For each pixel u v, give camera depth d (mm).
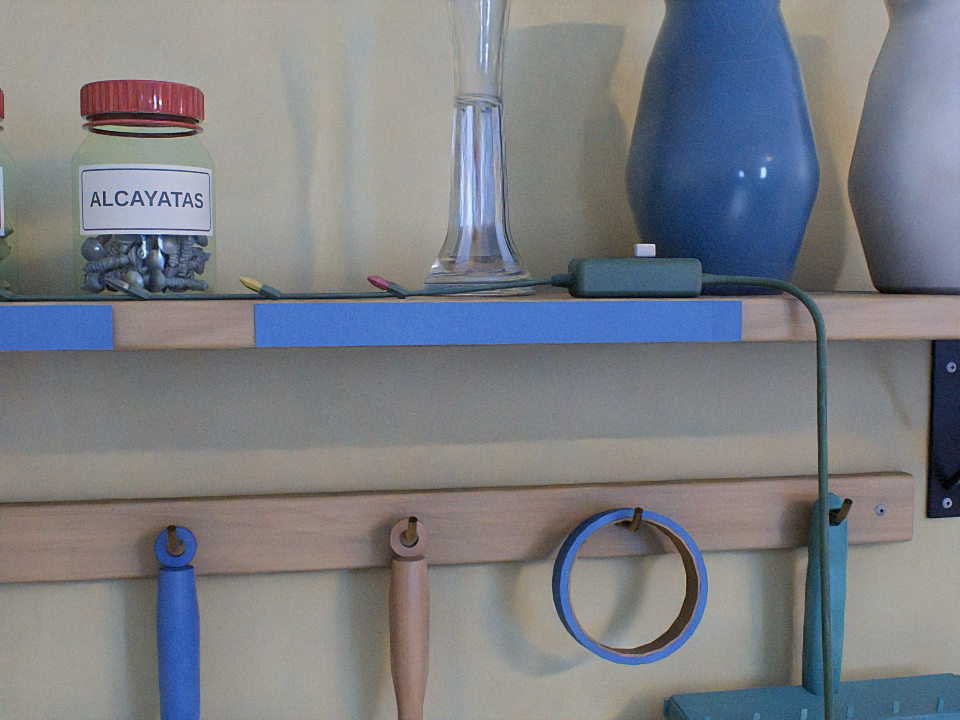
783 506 699
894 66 588
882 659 737
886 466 727
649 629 707
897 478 712
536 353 681
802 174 550
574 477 691
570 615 641
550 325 486
